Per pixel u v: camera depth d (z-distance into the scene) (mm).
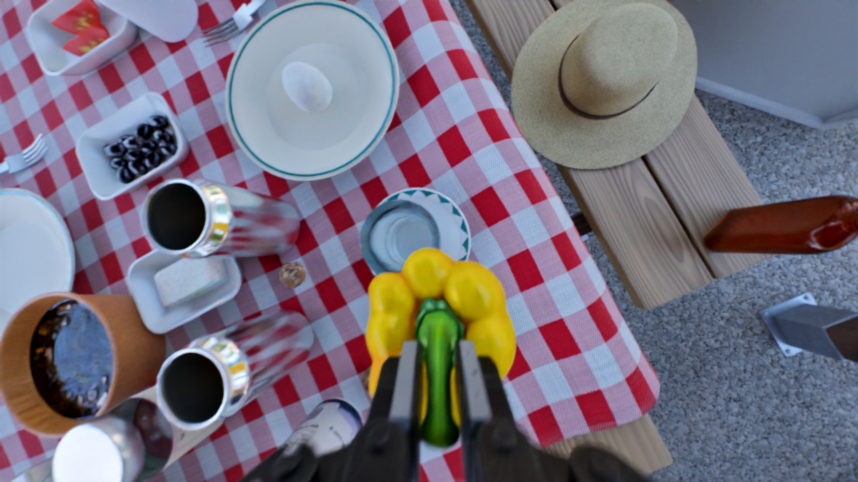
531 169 306
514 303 295
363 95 322
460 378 86
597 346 278
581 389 280
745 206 547
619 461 59
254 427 334
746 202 547
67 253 351
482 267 133
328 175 308
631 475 57
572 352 281
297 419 327
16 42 398
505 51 616
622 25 485
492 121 301
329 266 327
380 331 121
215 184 230
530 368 293
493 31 621
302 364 328
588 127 572
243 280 330
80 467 230
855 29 665
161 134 341
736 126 944
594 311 284
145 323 325
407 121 317
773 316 907
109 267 367
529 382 293
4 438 375
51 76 388
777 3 680
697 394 935
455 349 103
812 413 892
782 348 904
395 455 62
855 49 699
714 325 935
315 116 329
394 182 320
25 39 396
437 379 92
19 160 387
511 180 295
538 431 291
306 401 326
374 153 324
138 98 336
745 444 913
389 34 320
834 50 718
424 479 305
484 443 64
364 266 322
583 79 504
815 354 896
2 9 403
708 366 933
